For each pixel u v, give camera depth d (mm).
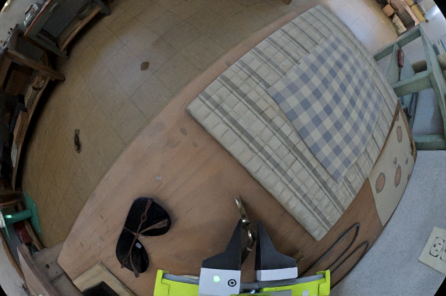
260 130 179
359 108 179
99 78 957
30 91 669
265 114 179
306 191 178
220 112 179
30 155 950
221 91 179
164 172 190
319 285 105
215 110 179
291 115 178
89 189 947
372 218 189
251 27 961
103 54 959
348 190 178
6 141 720
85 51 961
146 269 180
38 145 951
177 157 191
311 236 189
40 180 947
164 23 961
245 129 179
